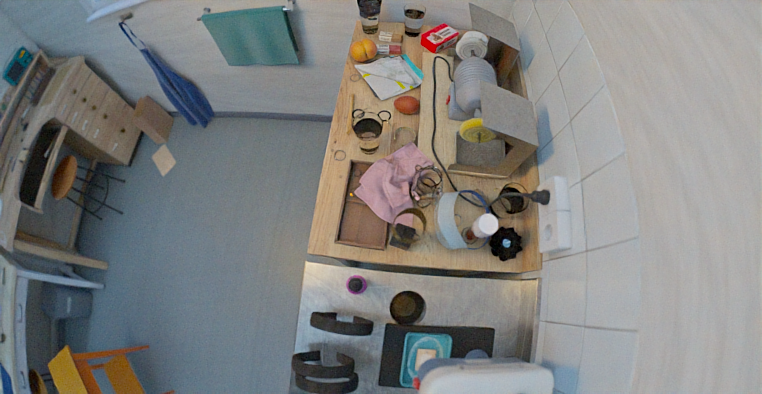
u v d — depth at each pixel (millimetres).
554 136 661
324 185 828
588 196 499
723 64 164
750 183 140
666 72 279
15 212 791
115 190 1804
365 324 579
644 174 344
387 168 813
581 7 492
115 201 1772
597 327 393
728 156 176
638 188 357
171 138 1943
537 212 697
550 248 565
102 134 1491
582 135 532
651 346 254
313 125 1935
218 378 1371
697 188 230
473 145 836
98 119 1430
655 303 275
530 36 788
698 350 167
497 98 622
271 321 1509
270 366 1414
